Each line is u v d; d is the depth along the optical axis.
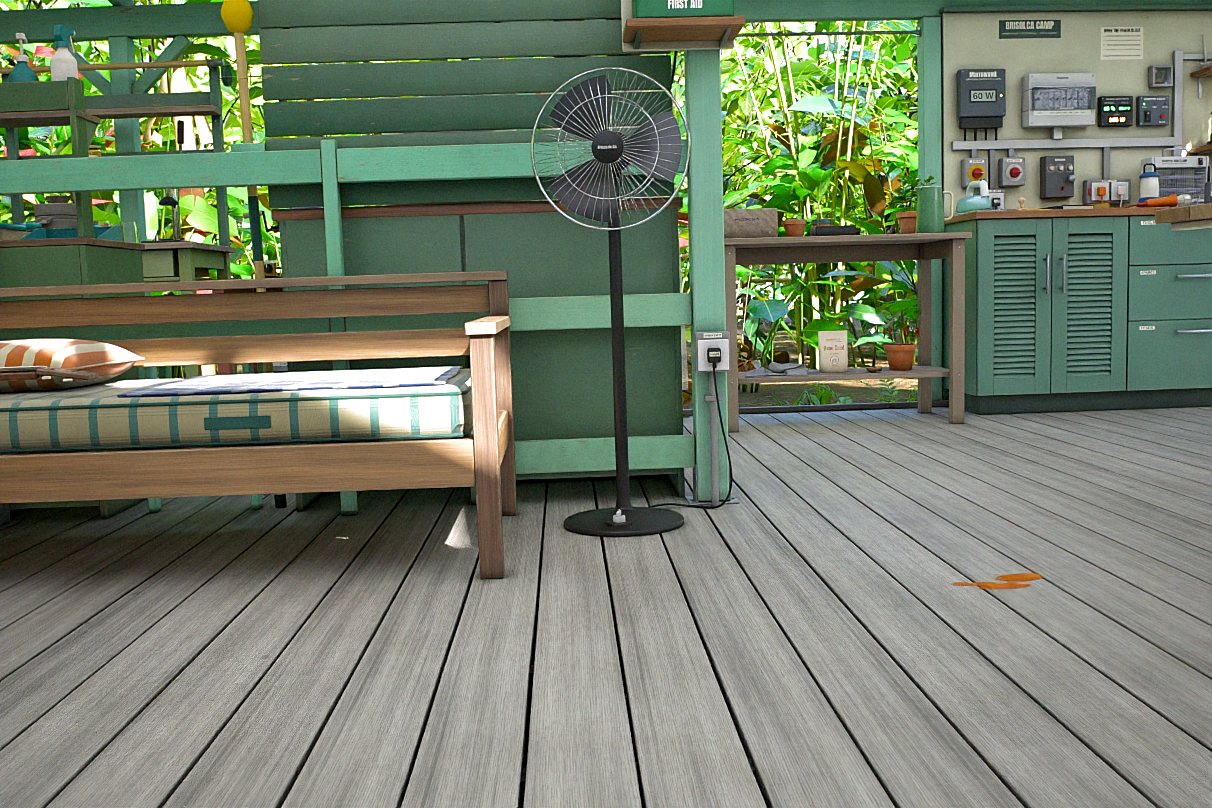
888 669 1.720
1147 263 4.841
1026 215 4.782
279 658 1.866
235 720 1.592
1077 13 5.132
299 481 2.314
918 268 5.020
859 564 2.373
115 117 4.910
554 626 2.002
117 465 2.295
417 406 2.340
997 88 5.094
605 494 3.291
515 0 3.015
